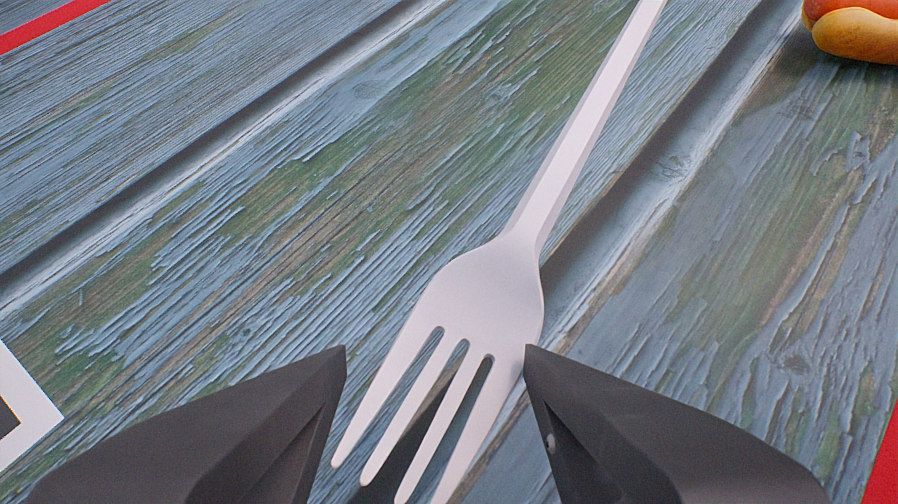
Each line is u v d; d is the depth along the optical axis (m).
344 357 0.140
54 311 0.234
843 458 0.184
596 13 0.347
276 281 0.238
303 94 0.313
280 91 0.316
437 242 0.246
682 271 0.231
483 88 0.308
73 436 0.201
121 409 0.207
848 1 0.280
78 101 0.319
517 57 0.324
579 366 0.120
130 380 0.214
